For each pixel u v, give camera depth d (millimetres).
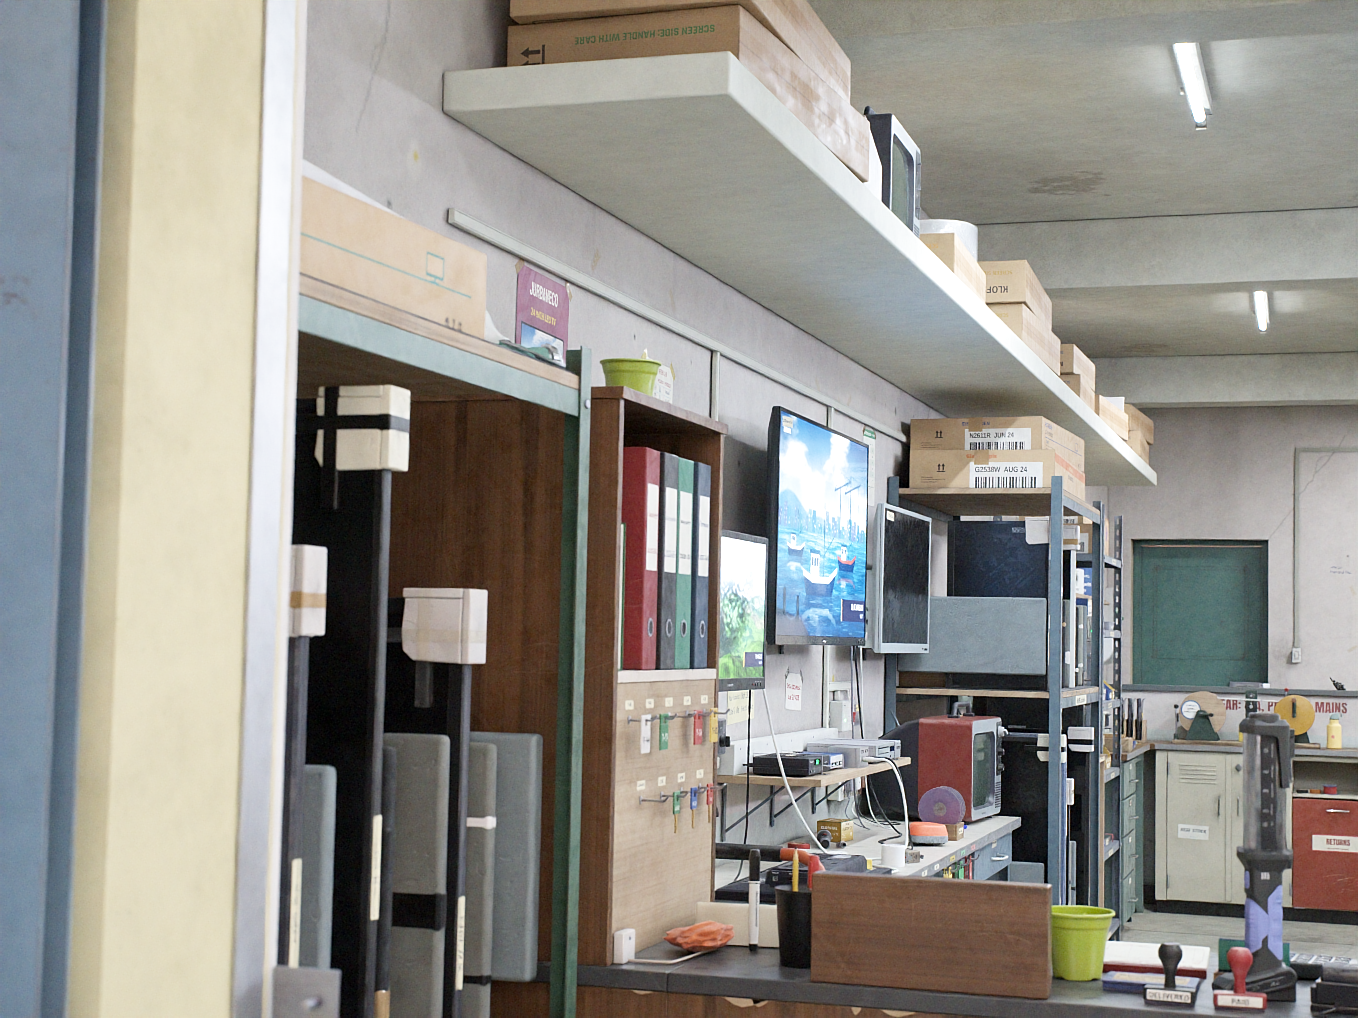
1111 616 12369
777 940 2813
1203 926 9931
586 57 3490
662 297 4492
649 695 2799
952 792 5692
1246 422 12991
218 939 1469
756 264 4689
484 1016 2421
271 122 1531
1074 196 7044
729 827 4927
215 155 1463
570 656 2596
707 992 2579
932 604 6672
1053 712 6525
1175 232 7314
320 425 2126
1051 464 6670
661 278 4485
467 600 2374
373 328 2030
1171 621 13232
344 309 1976
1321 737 10532
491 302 3583
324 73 2993
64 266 1301
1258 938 2494
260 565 1516
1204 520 13033
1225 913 10311
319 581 1999
